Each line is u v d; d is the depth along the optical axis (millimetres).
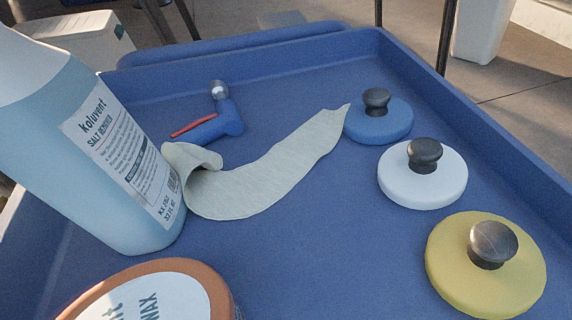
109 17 1865
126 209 252
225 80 517
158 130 442
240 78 524
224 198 339
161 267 233
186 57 531
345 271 282
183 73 486
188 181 363
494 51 2189
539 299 259
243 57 502
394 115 410
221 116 415
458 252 266
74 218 244
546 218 306
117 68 474
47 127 193
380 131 390
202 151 399
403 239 304
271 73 538
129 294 219
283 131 432
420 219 320
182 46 524
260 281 278
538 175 298
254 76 531
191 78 495
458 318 250
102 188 231
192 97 502
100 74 450
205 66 490
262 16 1581
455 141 405
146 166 272
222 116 415
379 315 254
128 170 248
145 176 267
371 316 254
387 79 524
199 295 217
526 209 323
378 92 394
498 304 236
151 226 276
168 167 312
